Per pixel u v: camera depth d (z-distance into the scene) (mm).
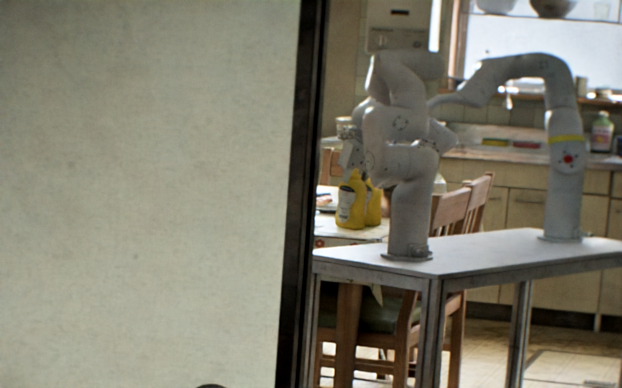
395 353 4580
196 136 1986
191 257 2021
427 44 7017
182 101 1981
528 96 7033
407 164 3922
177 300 2039
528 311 4806
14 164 2069
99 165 2033
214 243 2008
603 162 6485
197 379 2054
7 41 2035
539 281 6686
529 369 5881
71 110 2029
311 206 1998
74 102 2025
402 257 3976
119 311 2067
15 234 2089
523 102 7076
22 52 2032
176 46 1969
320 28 1945
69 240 2067
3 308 2117
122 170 2025
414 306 4556
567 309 6675
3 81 2049
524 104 7077
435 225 4505
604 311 6629
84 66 2011
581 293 6643
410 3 7003
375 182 4520
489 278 3955
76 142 2036
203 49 1959
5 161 2072
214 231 2005
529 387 5588
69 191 2053
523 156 6580
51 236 2074
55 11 2007
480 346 6272
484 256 4129
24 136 2056
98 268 2063
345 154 4503
